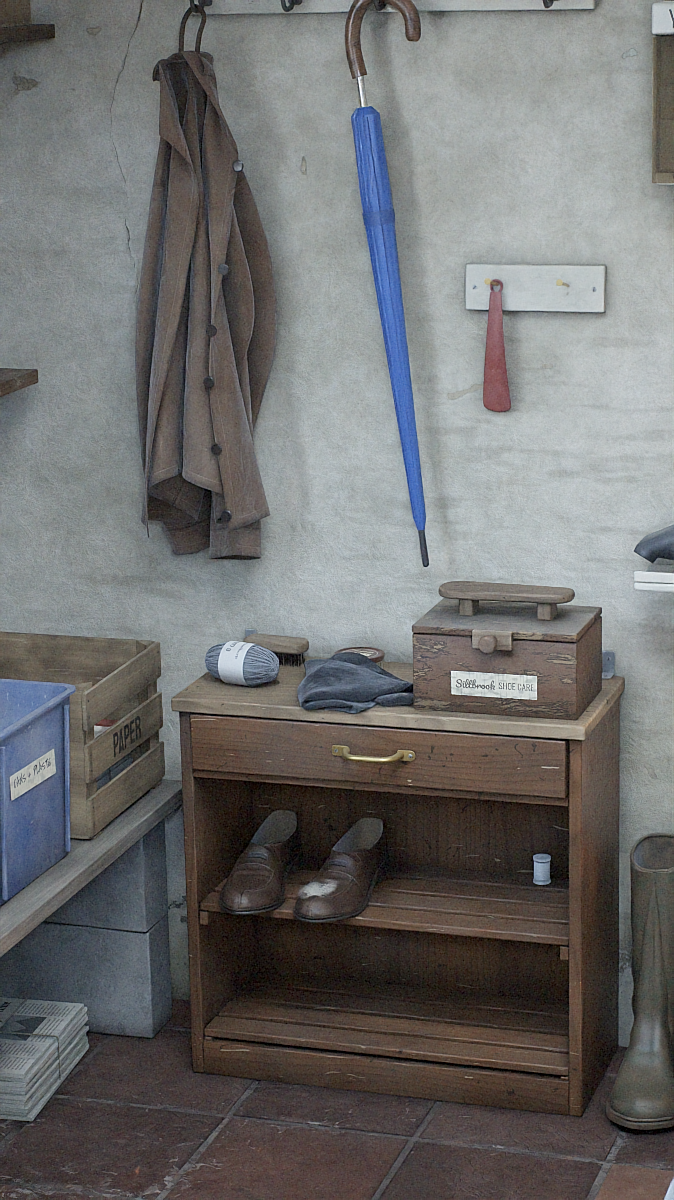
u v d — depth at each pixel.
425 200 4.045
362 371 4.141
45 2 4.159
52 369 4.304
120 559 4.347
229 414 4.060
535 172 3.983
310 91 4.061
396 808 4.282
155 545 4.321
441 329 4.086
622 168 3.941
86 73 4.166
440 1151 3.919
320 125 4.069
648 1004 4.066
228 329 4.060
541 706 3.900
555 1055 4.060
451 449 4.126
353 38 3.954
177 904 4.465
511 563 4.140
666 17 3.772
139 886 4.275
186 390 4.063
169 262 4.029
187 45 4.104
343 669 4.040
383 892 4.168
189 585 4.319
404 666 4.198
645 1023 4.069
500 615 3.973
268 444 4.219
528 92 3.957
